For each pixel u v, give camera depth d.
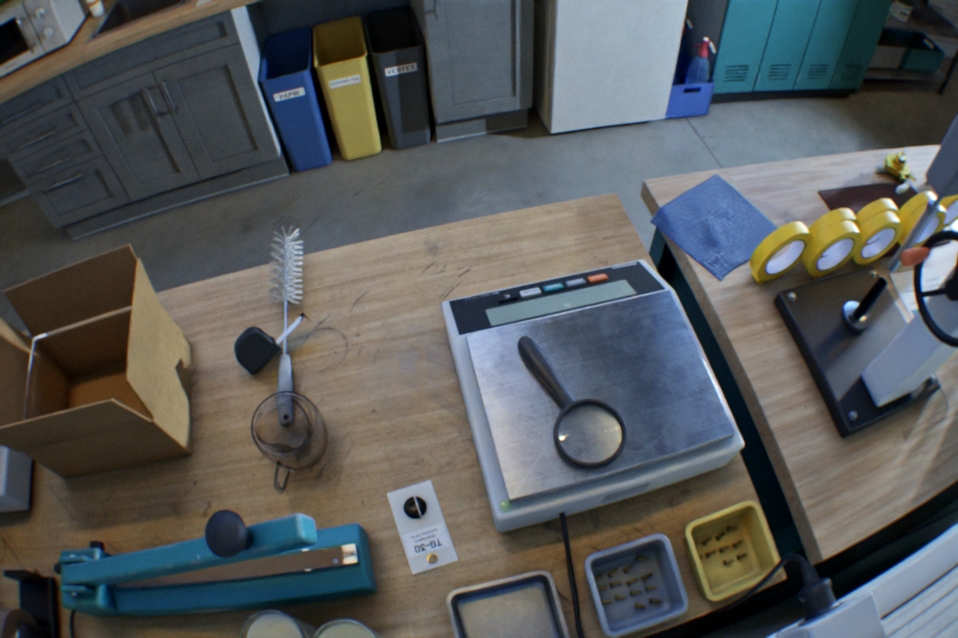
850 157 1.046
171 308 0.908
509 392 0.692
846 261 0.849
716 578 0.640
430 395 0.807
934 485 0.652
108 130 1.826
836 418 0.717
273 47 2.196
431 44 1.958
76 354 0.796
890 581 0.460
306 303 0.902
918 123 2.572
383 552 0.685
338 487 0.735
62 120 1.710
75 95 1.646
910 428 0.708
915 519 1.423
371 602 0.648
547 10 1.962
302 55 2.272
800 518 0.673
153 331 0.718
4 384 0.640
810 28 2.182
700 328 1.055
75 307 0.730
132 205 2.225
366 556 0.646
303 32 2.182
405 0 2.311
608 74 2.166
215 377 0.832
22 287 0.676
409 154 2.394
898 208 0.959
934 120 2.606
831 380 0.733
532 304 0.805
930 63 2.636
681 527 0.686
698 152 2.363
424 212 2.201
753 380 0.775
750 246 0.911
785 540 0.770
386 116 2.260
